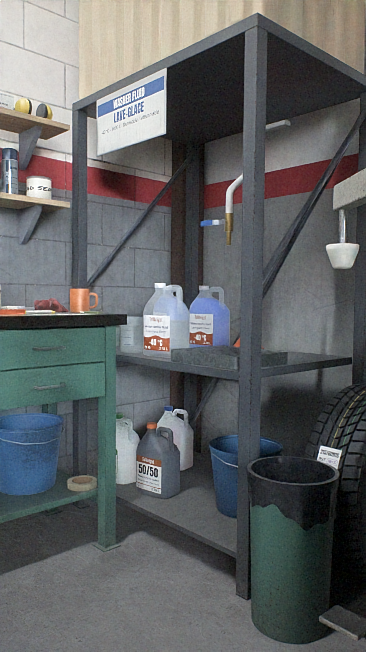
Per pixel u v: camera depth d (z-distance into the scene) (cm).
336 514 163.0
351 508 160.0
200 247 295.3
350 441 166.3
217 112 234.1
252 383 165.9
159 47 198.7
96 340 194.2
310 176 245.5
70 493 200.6
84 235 237.9
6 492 198.7
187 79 199.2
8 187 214.8
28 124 215.3
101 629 154.1
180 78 198.3
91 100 224.8
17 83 229.0
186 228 285.7
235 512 198.3
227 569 189.0
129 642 148.4
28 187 220.9
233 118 241.7
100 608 164.5
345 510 160.9
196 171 282.9
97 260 261.0
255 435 168.2
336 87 205.3
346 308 234.2
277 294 261.3
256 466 164.1
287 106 226.0
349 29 201.5
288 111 232.0
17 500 193.2
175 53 185.9
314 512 145.2
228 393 287.2
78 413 240.3
